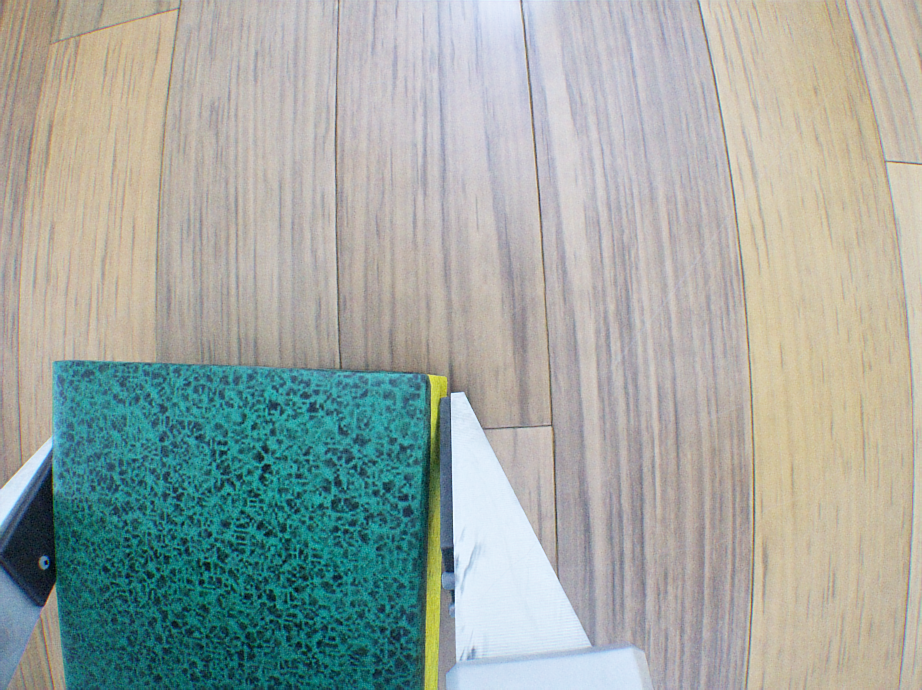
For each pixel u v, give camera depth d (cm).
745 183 11.9
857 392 11.6
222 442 9.0
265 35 12.6
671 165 12.0
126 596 9.0
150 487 9.0
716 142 12.0
